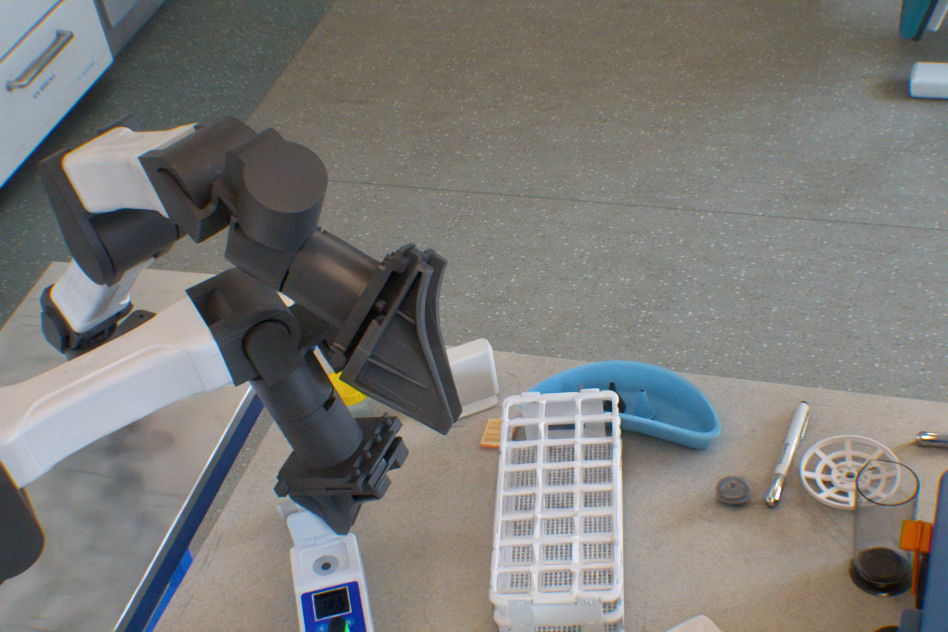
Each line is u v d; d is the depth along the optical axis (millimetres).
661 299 2835
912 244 2859
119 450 1560
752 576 1310
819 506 1360
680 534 1356
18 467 1111
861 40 3428
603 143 3252
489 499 1420
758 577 1308
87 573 1435
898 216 2929
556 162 3221
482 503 1417
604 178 3154
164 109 3606
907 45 3387
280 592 1367
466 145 3316
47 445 1120
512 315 2857
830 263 2849
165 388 1146
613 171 3168
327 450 1238
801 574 1304
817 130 3183
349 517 1308
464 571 1357
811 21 3519
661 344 2740
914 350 2641
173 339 1135
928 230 2885
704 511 1373
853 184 3025
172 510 1484
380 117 3451
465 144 3320
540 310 2857
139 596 1415
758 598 1291
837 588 1288
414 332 1058
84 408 1121
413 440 1493
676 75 3419
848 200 2988
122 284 1399
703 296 2825
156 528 1468
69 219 1283
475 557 1368
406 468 1465
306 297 1071
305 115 3500
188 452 1543
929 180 3002
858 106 3230
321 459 1242
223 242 3161
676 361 2700
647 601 1304
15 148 3364
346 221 3159
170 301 1740
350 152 3357
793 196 3021
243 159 1011
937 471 1373
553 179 3175
